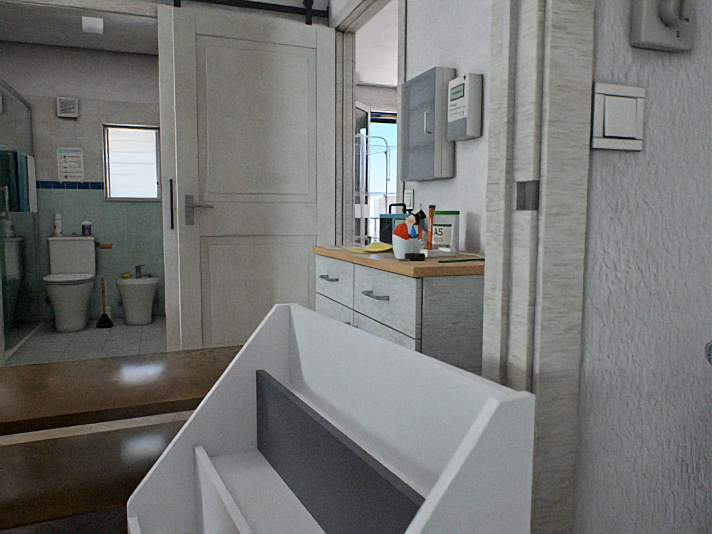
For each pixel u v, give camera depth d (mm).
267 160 3032
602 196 719
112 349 3974
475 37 1808
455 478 493
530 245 688
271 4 3125
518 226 707
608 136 711
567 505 731
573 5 663
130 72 5030
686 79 750
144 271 5220
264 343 1048
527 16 678
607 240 728
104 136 5082
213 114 2904
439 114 1926
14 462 1793
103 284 4731
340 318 1895
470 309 1389
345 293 1836
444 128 1937
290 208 3103
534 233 688
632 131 711
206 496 913
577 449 744
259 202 3040
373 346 768
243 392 1037
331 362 896
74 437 1999
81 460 1811
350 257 1742
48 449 1895
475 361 1408
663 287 770
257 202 3036
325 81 3112
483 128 1780
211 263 2969
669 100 743
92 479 1682
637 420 777
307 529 785
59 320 4532
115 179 5186
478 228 1825
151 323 4933
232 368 1023
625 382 762
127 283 4675
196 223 2920
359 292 1708
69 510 1504
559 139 673
